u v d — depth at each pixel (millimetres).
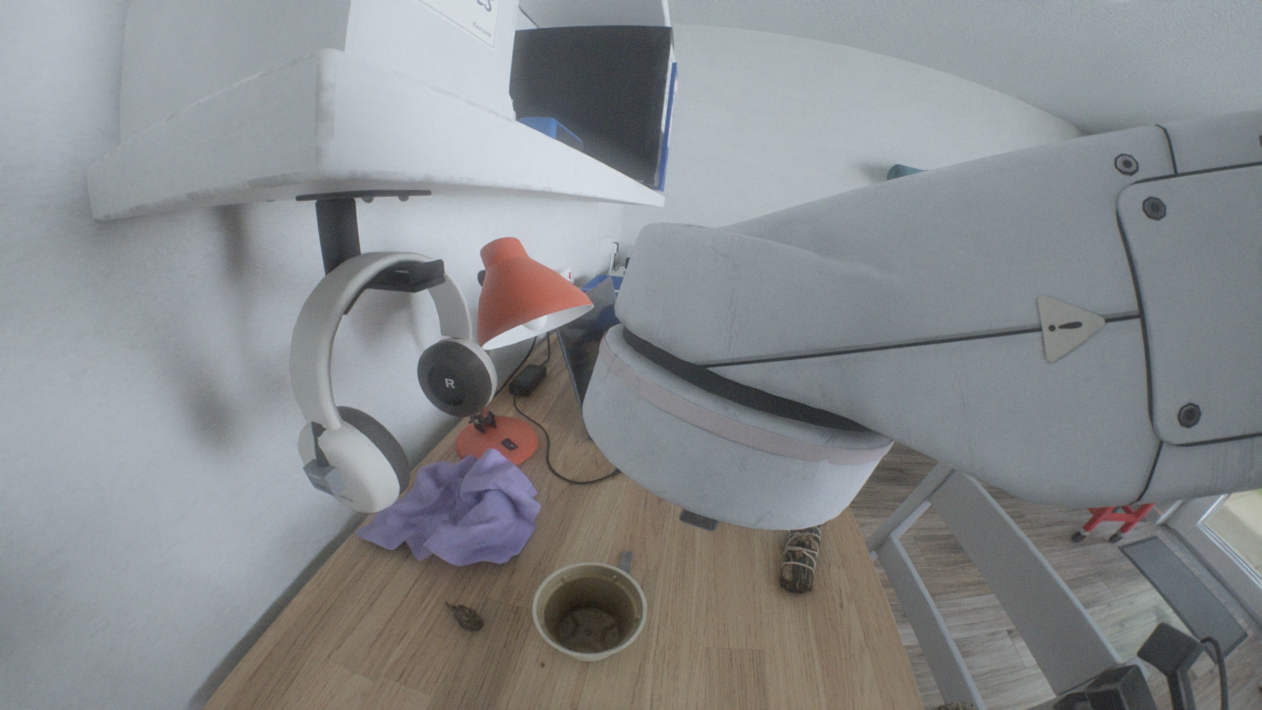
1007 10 660
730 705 216
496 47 132
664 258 71
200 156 70
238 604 189
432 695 196
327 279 166
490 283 344
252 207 212
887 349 55
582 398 561
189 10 59
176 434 166
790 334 57
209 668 133
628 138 566
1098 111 951
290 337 277
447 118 109
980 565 306
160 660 96
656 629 292
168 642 110
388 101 81
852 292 53
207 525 181
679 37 1453
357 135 75
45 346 74
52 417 76
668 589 338
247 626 190
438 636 252
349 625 235
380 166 87
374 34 74
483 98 138
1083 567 801
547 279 347
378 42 77
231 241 201
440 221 483
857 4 971
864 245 58
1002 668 552
